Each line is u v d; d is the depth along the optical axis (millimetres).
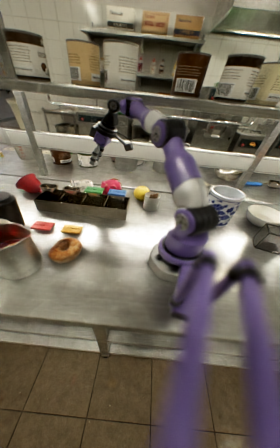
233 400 911
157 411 856
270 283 502
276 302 456
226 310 427
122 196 627
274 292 479
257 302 150
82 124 2565
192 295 155
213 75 2599
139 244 580
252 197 936
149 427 813
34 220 629
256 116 521
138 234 619
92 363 980
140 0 2158
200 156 772
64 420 807
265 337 124
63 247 511
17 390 870
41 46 527
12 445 740
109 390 899
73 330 650
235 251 594
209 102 506
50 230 595
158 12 2036
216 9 2138
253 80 511
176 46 2412
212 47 2392
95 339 635
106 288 445
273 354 116
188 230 360
